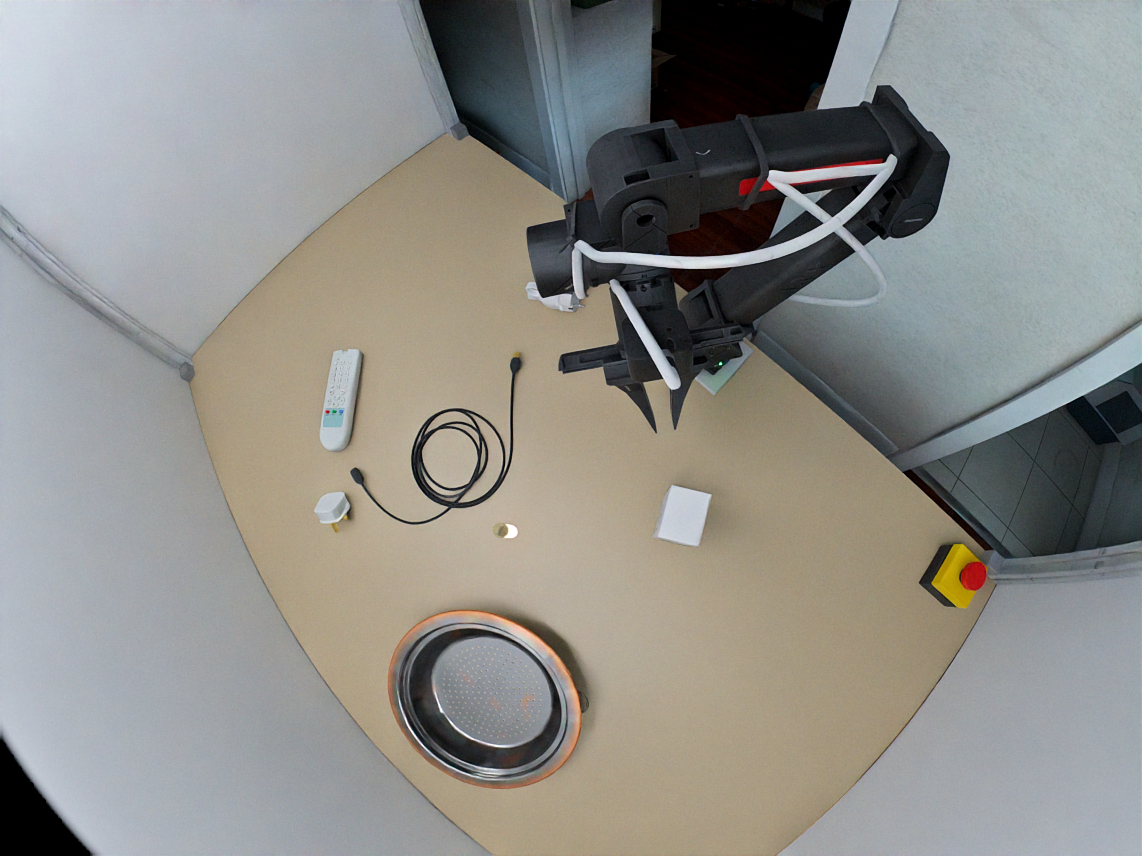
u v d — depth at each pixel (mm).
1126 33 192
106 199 343
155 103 340
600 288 688
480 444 584
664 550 527
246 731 239
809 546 520
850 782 364
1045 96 361
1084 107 318
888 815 264
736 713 430
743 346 633
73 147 239
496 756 393
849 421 1323
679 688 449
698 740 416
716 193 293
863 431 1296
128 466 344
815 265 412
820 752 393
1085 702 173
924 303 814
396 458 578
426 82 746
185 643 259
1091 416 1220
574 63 1259
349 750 347
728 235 1709
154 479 388
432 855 262
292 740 286
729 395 612
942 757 288
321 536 525
